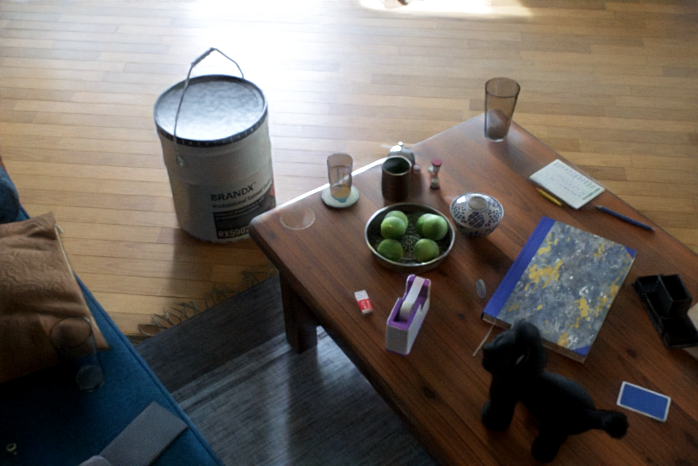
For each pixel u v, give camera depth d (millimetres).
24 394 1564
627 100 2973
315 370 2126
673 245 1819
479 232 1790
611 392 1543
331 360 2148
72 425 1515
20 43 3314
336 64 3170
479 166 2024
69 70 3166
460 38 3294
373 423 2010
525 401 1422
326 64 3171
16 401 1552
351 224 1882
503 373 1393
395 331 1568
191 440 1493
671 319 1641
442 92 3025
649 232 1849
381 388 1571
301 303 2026
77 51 3264
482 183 1978
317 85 3069
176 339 2206
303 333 2110
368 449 1958
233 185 2322
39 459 1460
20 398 1557
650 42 3252
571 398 1385
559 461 1441
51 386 1577
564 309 1657
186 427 1509
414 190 1963
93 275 2387
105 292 2339
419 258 1761
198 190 2327
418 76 3103
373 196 1950
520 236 1846
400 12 3449
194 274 2384
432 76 3102
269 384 2097
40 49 3279
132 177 2701
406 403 1532
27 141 2849
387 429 1997
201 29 3372
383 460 1937
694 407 1517
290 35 3329
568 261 1753
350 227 1875
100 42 3311
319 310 1705
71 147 2821
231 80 2402
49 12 3491
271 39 3309
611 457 1445
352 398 2063
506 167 2020
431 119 2907
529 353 1362
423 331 1654
